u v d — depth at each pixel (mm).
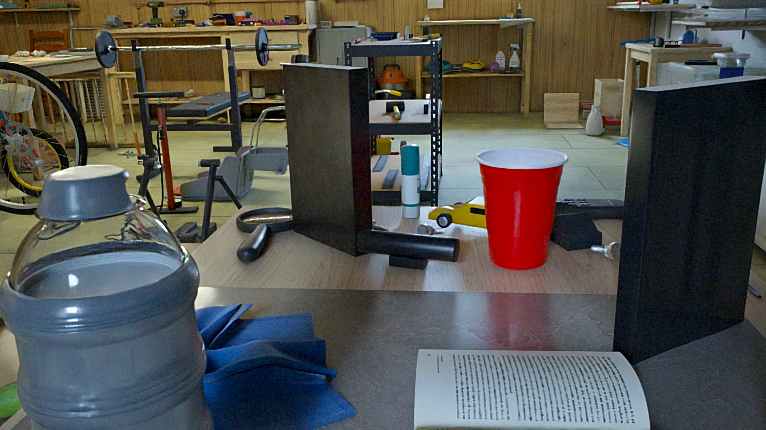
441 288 691
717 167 529
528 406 441
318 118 786
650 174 491
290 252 806
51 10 6819
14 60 4654
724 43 4708
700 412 471
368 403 490
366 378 524
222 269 757
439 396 450
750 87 525
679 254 532
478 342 576
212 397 475
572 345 567
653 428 454
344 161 764
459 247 739
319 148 797
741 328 590
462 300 660
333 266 758
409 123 3400
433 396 451
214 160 3046
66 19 7092
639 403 437
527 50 6287
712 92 505
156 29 6342
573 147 5123
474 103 6908
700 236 539
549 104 6150
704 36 5093
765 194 2970
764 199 2964
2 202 3181
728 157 533
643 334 532
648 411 473
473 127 6087
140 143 5505
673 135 494
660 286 529
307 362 534
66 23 7104
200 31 6356
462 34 6729
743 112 528
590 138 5453
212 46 4237
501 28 6676
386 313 635
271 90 7083
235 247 828
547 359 487
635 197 503
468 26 6702
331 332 600
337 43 6382
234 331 603
